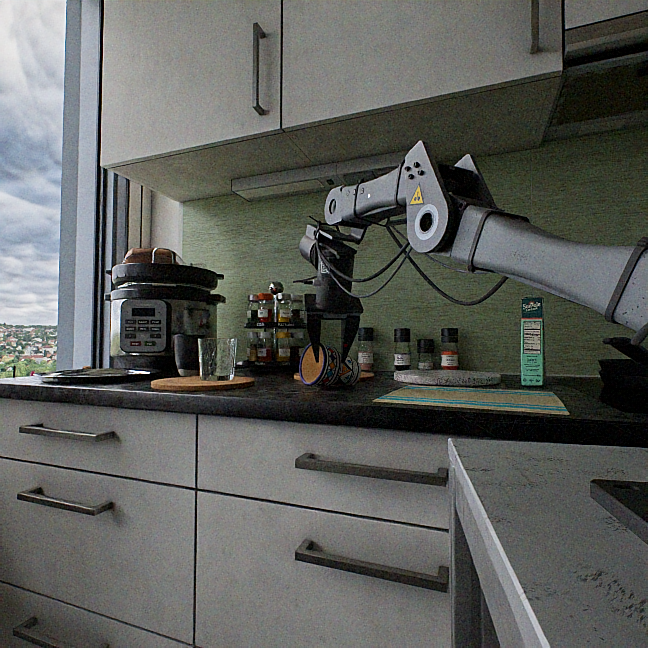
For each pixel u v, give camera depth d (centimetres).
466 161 47.3
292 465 60.9
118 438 73.5
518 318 107.5
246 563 63.1
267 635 61.3
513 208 108.9
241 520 63.7
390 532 55.2
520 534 20.8
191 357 97.8
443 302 114.6
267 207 136.4
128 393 70.4
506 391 70.1
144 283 108.7
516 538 20.4
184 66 109.3
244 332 137.9
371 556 56.0
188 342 97.6
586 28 75.3
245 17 102.7
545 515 23.1
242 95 102.2
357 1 92.0
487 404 55.8
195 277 110.6
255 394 66.2
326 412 57.1
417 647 53.4
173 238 176.3
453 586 37.6
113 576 72.8
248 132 101.2
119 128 117.1
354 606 56.7
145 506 70.7
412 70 86.8
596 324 101.1
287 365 112.5
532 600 15.5
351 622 56.7
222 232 142.6
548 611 14.9
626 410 51.7
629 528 21.4
